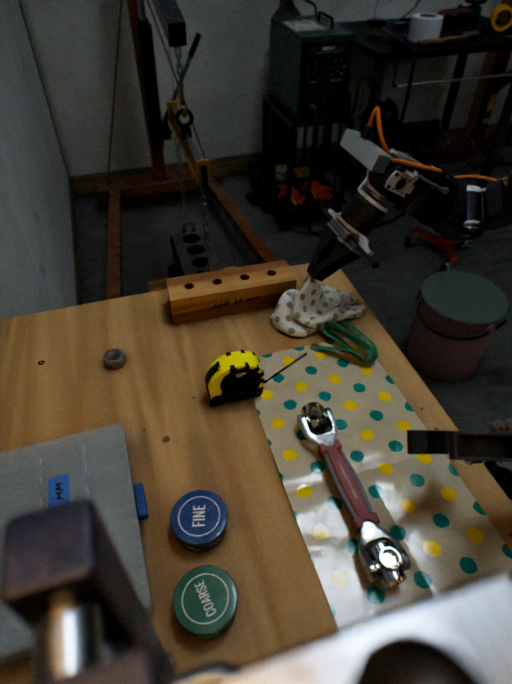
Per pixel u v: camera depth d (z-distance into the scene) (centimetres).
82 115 271.8
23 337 82.9
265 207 286.2
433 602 11.9
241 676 10.8
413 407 72.6
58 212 210.4
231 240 268.7
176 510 57.6
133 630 21.5
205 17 258.3
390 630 11.4
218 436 68.7
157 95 237.3
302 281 94.8
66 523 17.5
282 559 56.5
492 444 45.6
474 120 352.0
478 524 59.6
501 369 200.3
